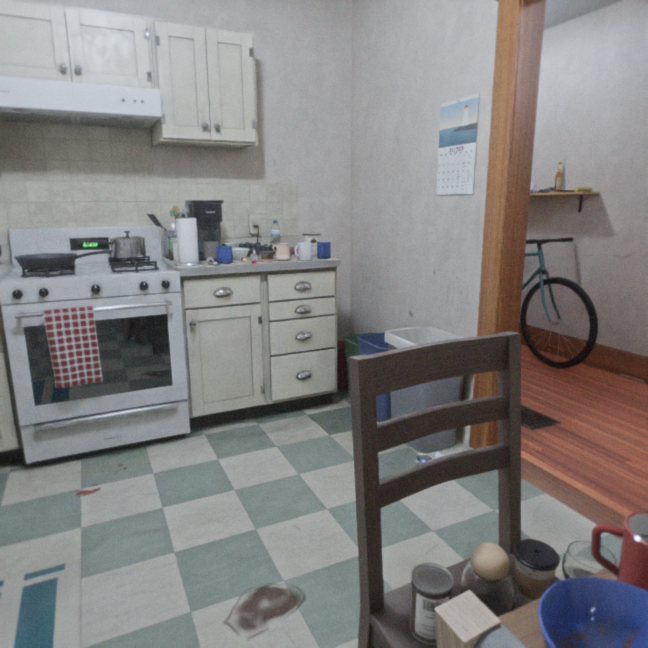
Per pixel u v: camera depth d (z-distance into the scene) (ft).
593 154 12.103
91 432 8.048
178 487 7.349
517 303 7.792
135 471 7.797
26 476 7.670
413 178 9.298
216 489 7.292
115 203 9.461
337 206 11.424
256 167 10.464
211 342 8.784
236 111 9.079
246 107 9.113
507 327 7.805
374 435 3.052
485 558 3.025
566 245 13.040
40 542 6.165
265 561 5.816
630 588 1.769
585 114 12.186
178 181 9.857
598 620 1.795
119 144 9.291
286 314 9.256
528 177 7.373
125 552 5.979
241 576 5.583
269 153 10.520
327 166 11.127
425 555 5.901
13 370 7.370
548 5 11.362
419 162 9.087
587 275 12.578
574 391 11.007
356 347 10.023
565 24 12.425
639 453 8.272
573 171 12.637
